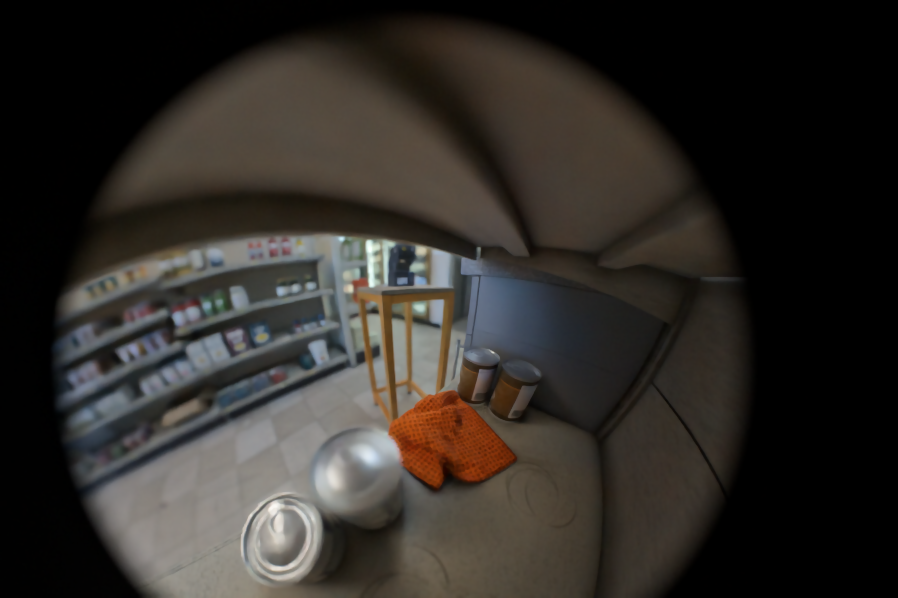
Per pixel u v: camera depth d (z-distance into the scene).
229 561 0.071
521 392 0.235
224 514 0.393
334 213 0.095
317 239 1.314
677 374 0.070
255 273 1.008
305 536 0.090
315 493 0.099
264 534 0.082
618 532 0.064
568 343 0.227
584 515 0.108
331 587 0.081
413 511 0.160
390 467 0.126
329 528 0.109
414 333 2.518
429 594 0.080
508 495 0.162
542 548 0.096
